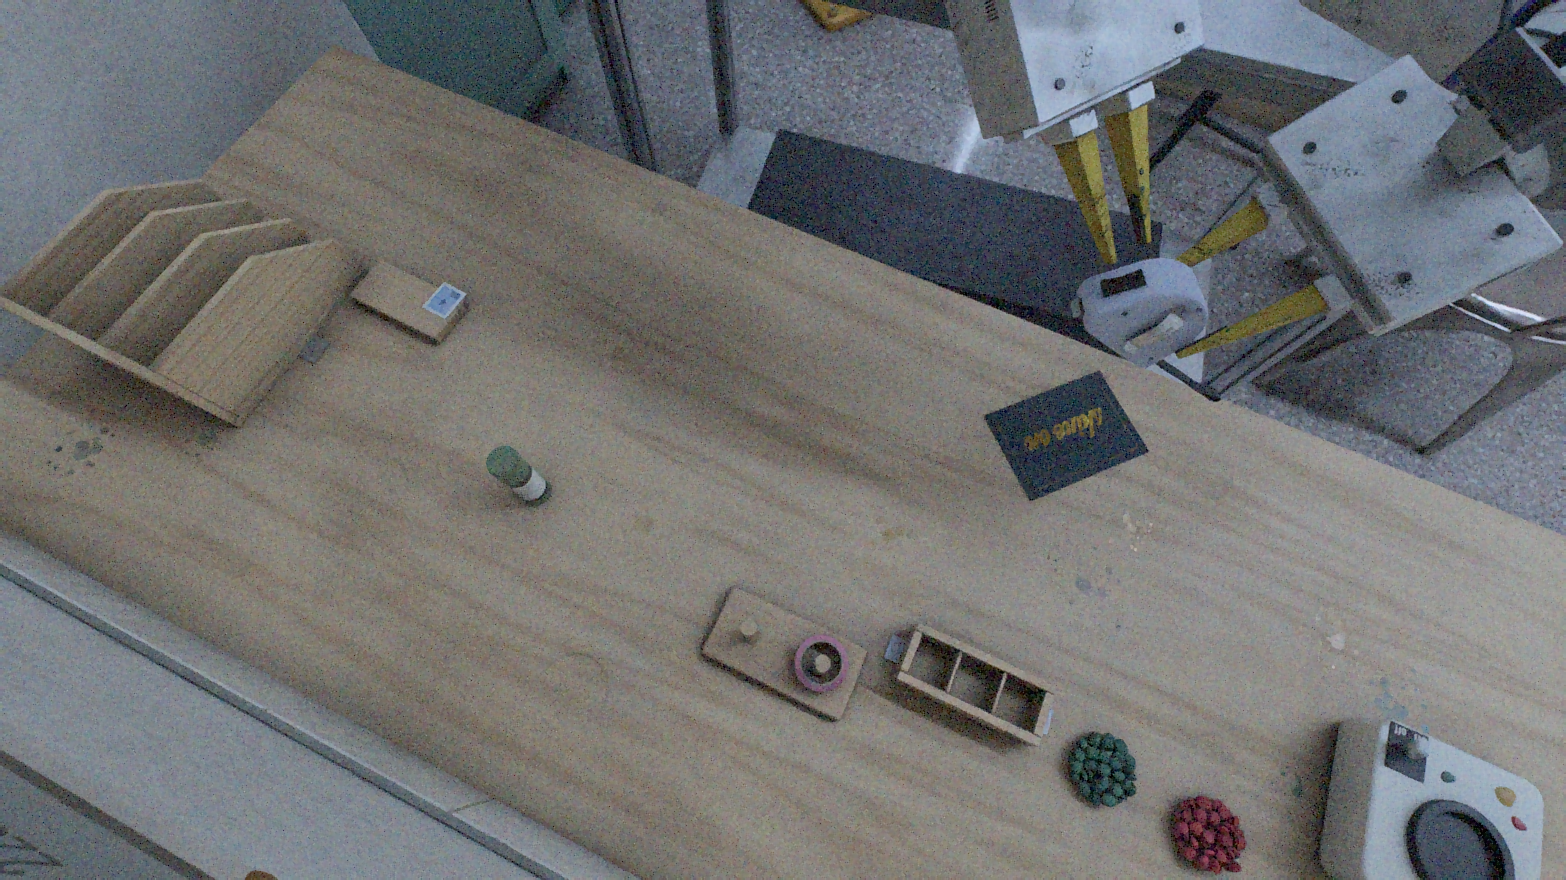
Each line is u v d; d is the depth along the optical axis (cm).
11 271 73.2
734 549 61.1
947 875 52.6
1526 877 49.2
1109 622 59.8
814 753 55.4
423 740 54.9
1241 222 43.3
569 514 61.8
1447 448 165.3
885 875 52.4
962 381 67.8
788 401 66.5
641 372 67.1
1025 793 54.8
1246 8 83.1
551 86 196.7
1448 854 49.6
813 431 65.4
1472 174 37.0
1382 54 81.0
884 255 150.6
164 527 60.4
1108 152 195.5
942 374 68.0
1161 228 155.4
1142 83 40.8
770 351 68.4
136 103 77.3
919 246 151.7
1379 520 63.8
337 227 72.1
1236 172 194.2
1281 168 41.6
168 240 61.9
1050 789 54.9
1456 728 57.5
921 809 54.1
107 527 60.2
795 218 153.5
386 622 58.0
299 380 65.8
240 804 35.8
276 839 34.2
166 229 61.4
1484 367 173.7
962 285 148.4
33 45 67.8
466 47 158.6
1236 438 66.4
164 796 33.1
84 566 59.0
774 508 62.6
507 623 58.3
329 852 35.4
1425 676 58.9
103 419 63.8
